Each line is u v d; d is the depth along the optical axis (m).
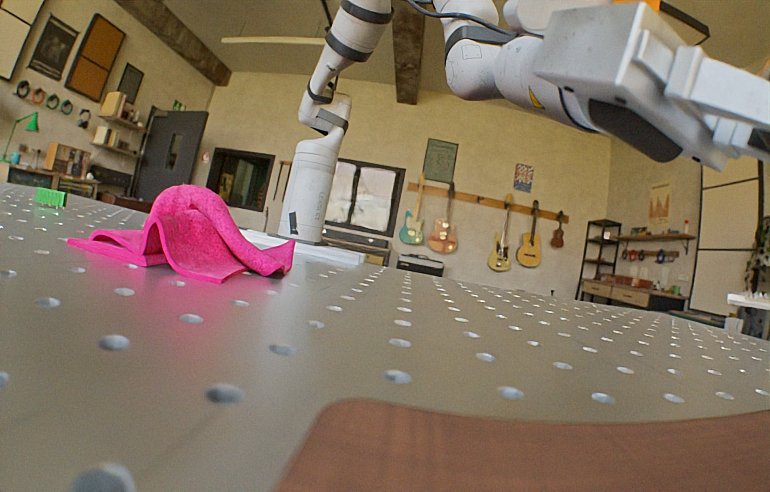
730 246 2.034
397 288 0.404
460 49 0.297
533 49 0.204
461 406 0.110
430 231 4.651
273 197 4.746
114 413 0.055
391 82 4.663
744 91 0.071
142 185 3.528
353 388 0.111
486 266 4.608
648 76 0.102
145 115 3.442
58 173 2.032
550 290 4.561
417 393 0.117
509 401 0.118
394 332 0.200
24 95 1.631
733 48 1.716
